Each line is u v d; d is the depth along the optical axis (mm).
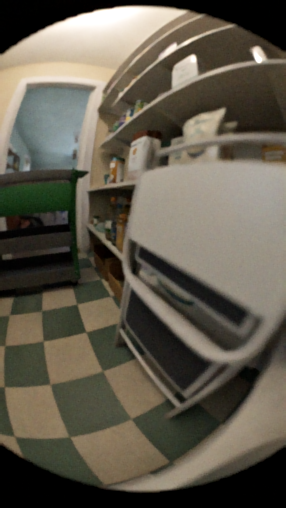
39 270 926
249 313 158
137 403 310
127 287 456
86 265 1266
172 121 469
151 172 320
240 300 155
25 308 630
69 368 398
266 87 101
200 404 291
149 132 457
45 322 589
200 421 220
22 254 1287
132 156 547
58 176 646
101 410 263
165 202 280
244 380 345
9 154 1553
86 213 1415
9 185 498
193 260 224
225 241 178
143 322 368
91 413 242
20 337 444
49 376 332
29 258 951
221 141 190
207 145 220
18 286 680
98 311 756
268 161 260
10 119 560
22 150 2499
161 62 252
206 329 312
